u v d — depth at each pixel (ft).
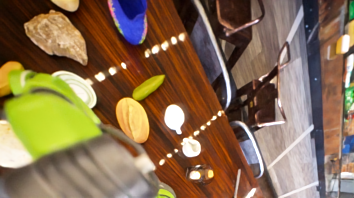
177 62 1.665
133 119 1.331
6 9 0.955
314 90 3.229
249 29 2.781
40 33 1.002
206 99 1.996
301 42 3.249
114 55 1.325
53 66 1.125
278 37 3.445
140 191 0.292
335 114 4.026
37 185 0.203
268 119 3.769
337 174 5.742
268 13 3.255
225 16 2.427
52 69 1.125
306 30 2.638
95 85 1.292
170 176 1.920
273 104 3.764
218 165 2.397
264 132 5.930
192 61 1.767
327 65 3.039
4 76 0.957
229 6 2.433
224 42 4.331
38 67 1.083
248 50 4.077
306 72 3.584
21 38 1.013
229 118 5.686
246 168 2.867
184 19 3.068
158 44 1.514
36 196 0.201
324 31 2.652
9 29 0.977
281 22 3.223
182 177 2.034
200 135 2.063
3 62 0.990
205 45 1.800
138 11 1.258
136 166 0.274
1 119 1.035
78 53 1.136
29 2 1.001
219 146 2.321
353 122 10.155
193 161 2.086
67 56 1.142
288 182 7.332
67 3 1.041
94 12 1.194
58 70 1.145
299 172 6.293
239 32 2.651
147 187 0.300
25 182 0.200
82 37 1.183
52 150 0.248
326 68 3.041
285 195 8.391
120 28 1.206
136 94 1.403
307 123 4.497
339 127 4.524
